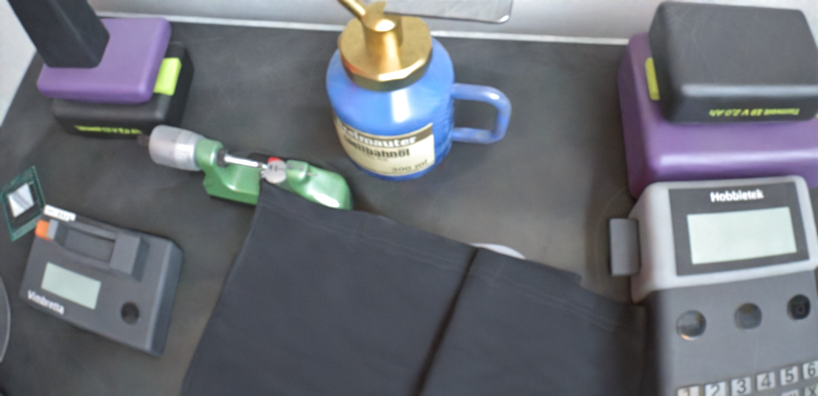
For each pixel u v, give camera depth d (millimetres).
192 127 400
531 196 370
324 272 326
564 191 372
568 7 475
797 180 311
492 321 300
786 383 226
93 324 268
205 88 424
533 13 483
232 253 336
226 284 316
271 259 329
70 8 323
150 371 271
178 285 316
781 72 308
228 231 346
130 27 378
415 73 322
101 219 341
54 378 250
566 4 473
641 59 378
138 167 373
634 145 361
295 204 337
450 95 347
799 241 281
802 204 298
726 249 283
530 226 355
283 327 299
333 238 339
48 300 272
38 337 268
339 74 341
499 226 356
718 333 255
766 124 339
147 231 340
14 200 336
